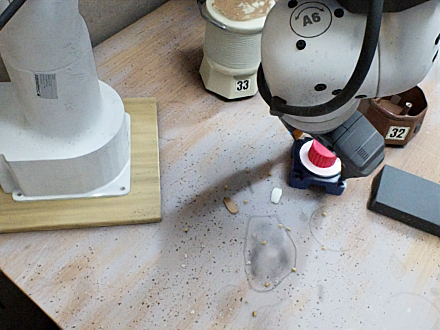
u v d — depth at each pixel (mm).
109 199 510
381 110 581
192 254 492
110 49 678
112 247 488
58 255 477
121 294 459
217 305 462
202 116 616
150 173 537
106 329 437
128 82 641
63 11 349
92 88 436
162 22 729
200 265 486
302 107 287
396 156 608
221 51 574
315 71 290
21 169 453
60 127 442
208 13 551
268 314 462
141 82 643
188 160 569
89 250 484
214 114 621
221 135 599
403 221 542
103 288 461
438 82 709
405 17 261
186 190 541
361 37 285
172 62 675
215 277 479
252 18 540
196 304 460
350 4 280
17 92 417
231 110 629
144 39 700
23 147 451
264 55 308
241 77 608
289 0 301
